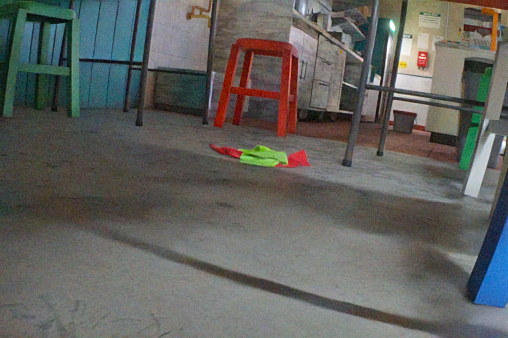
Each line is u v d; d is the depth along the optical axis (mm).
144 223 520
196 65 3323
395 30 7868
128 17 2530
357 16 6957
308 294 382
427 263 497
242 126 2368
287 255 477
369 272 452
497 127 898
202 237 500
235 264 432
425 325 336
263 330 309
